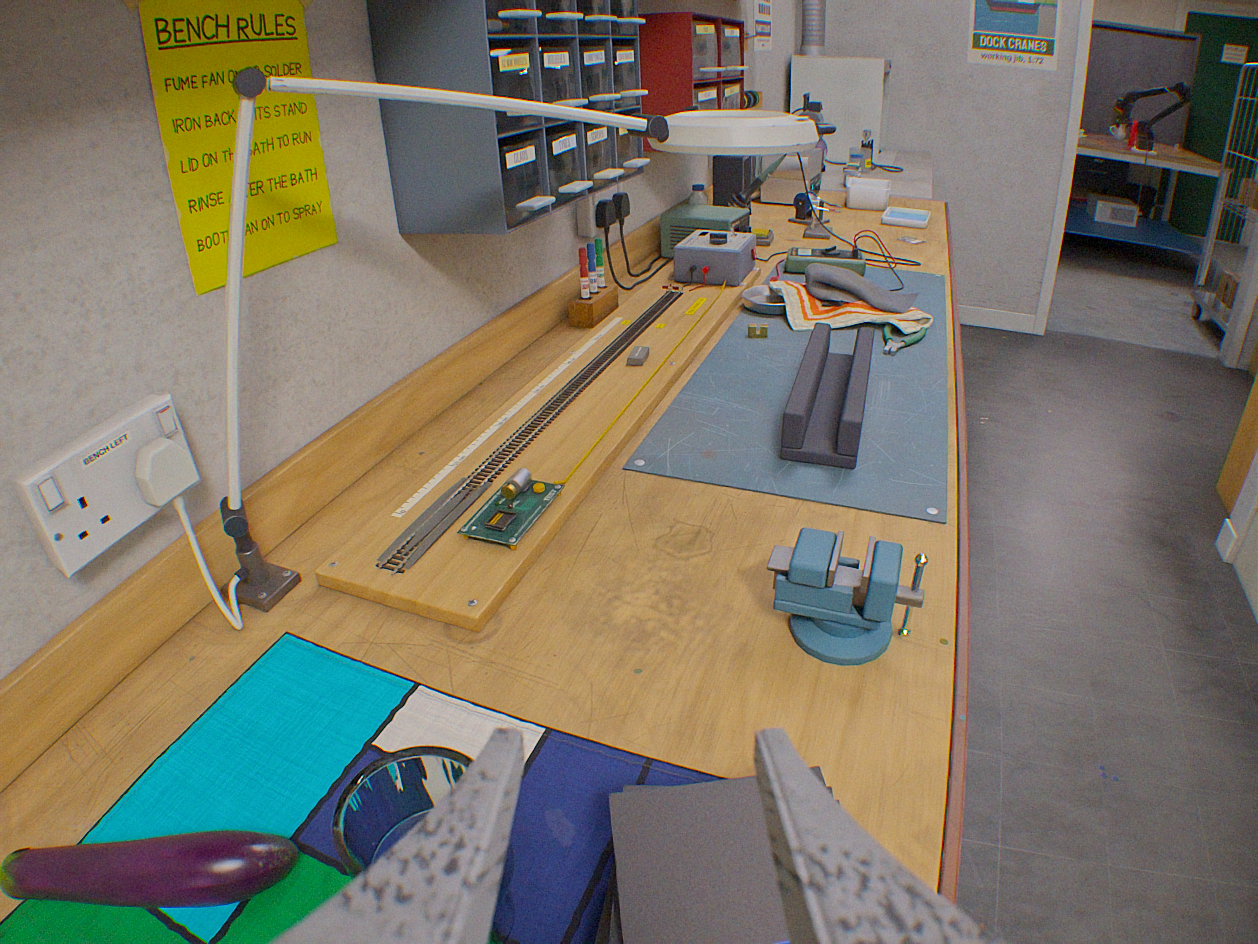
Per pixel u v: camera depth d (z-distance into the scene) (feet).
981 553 6.572
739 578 2.109
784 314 3.996
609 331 3.706
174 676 1.806
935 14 9.496
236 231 1.617
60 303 1.515
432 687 1.779
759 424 2.893
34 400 1.494
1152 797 4.181
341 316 2.503
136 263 1.699
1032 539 6.708
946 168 10.645
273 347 2.229
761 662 1.823
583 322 3.921
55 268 1.482
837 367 3.224
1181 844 3.844
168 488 1.757
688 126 2.114
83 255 1.547
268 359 2.219
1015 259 10.945
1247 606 5.626
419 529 2.249
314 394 2.446
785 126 2.091
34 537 1.541
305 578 2.169
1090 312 12.406
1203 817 3.975
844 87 8.709
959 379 3.231
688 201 5.809
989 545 6.668
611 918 1.099
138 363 1.768
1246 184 10.453
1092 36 15.369
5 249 1.349
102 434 1.614
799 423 2.550
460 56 2.245
